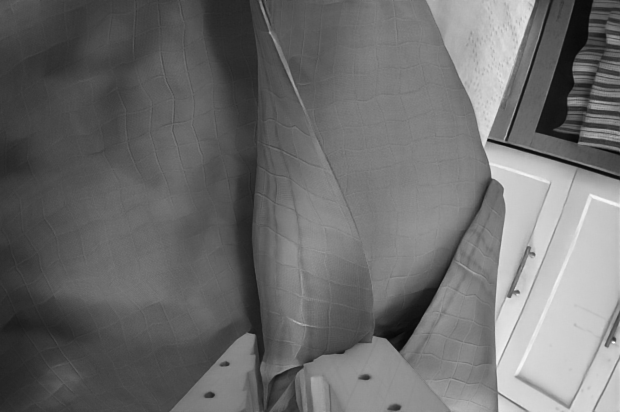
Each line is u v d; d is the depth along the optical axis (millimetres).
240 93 114
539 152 1256
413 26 112
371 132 113
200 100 109
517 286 1208
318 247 84
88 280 105
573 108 1116
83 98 92
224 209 120
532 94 1240
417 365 113
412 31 112
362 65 110
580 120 1104
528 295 1185
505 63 166
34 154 89
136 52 96
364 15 107
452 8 145
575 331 1077
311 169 74
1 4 70
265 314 93
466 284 115
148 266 110
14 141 83
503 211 124
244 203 123
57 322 105
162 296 110
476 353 118
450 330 114
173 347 108
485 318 121
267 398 92
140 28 94
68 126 92
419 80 113
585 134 1040
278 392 95
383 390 81
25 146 86
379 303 115
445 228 113
